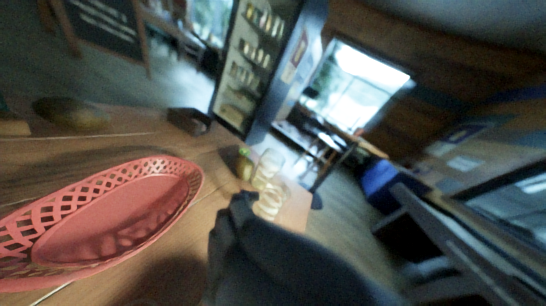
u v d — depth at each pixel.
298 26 1.417
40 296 0.218
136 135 0.456
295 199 0.593
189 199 0.350
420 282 1.836
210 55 4.999
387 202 2.838
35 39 1.864
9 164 0.303
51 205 0.253
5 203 0.266
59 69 1.650
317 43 3.055
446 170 2.599
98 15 1.952
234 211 0.102
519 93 2.739
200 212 0.358
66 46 2.030
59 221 0.259
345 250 1.562
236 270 0.076
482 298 1.158
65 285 0.228
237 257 0.081
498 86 3.037
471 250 1.217
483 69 3.031
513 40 2.848
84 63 1.920
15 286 0.191
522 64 2.930
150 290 0.243
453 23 2.897
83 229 0.263
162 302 0.240
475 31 2.892
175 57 4.306
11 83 1.314
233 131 2.008
